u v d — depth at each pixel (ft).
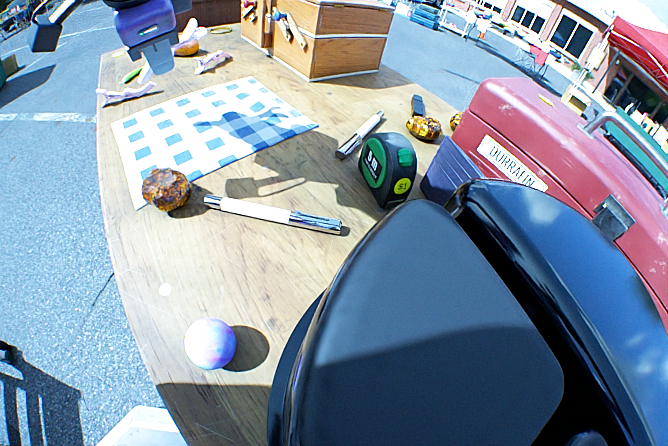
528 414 0.219
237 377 0.515
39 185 2.921
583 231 0.462
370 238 0.353
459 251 0.352
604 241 0.463
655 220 0.493
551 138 0.663
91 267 2.548
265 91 1.297
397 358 0.246
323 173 0.991
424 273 0.318
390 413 0.210
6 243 2.092
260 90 1.296
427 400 0.222
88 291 2.355
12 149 3.108
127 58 1.396
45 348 1.686
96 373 1.844
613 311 0.337
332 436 0.189
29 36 0.249
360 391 0.219
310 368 0.238
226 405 0.469
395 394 0.222
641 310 0.353
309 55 1.344
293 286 0.694
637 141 0.584
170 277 0.618
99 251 2.717
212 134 1.005
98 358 1.955
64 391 1.527
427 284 0.309
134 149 0.862
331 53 1.405
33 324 1.756
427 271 0.321
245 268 0.693
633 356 0.280
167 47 0.670
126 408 1.765
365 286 0.293
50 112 4.128
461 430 0.205
